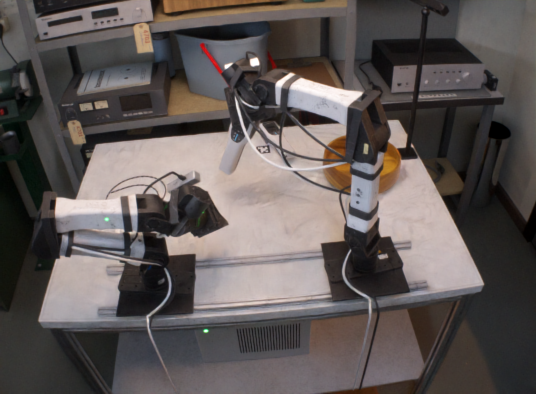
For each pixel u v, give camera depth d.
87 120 1.733
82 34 1.517
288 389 1.552
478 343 1.872
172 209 1.007
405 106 1.847
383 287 1.120
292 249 1.274
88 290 1.183
